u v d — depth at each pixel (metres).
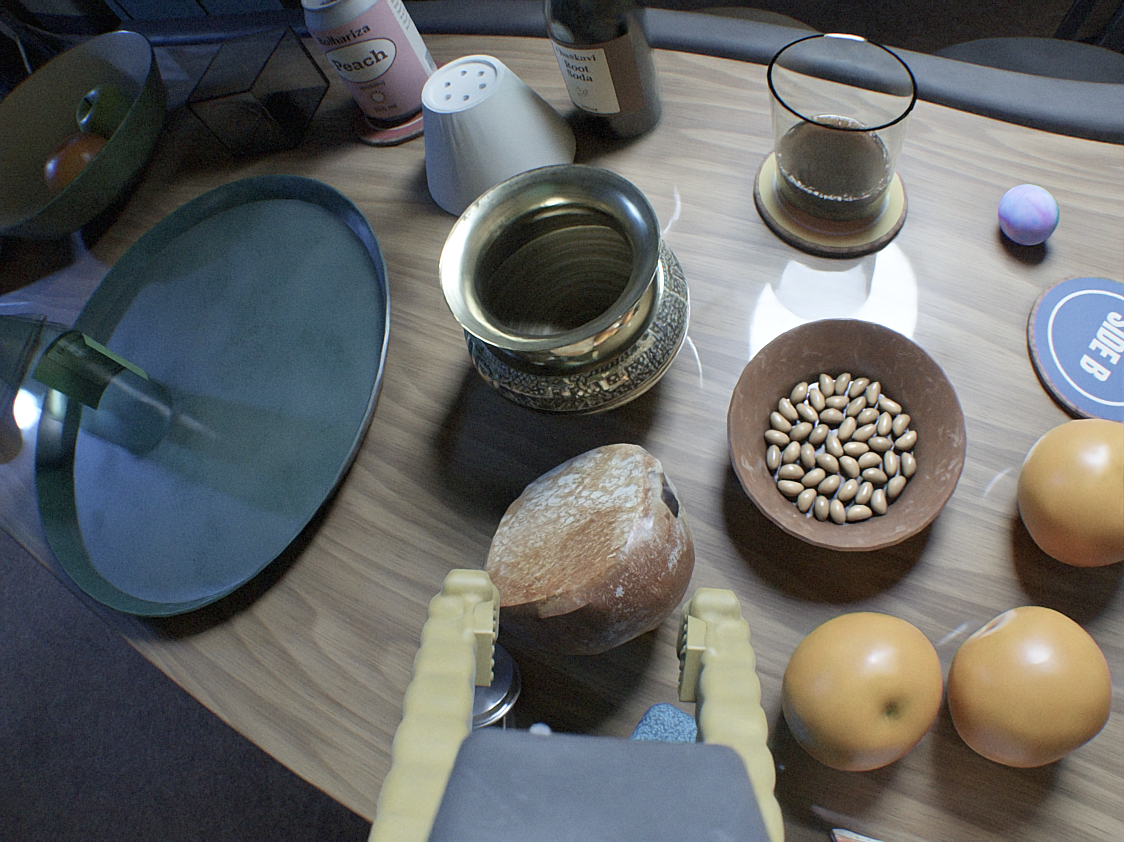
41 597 1.617
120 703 1.440
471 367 0.405
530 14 0.492
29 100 0.575
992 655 0.237
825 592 0.317
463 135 0.390
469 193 0.425
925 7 1.545
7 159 0.571
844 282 0.366
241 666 0.379
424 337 0.420
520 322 0.386
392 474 0.395
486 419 0.391
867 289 0.361
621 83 0.380
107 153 0.479
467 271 0.314
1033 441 0.311
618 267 0.378
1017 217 0.323
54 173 0.504
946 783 0.270
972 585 0.298
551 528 0.300
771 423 0.341
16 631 1.604
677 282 0.322
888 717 0.238
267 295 0.464
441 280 0.307
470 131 0.388
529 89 0.405
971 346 0.335
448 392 0.403
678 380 0.371
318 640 0.372
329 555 0.388
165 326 0.486
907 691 0.236
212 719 1.366
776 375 0.336
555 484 0.323
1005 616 0.254
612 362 0.310
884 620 0.260
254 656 0.379
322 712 0.357
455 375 0.406
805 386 0.340
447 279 0.308
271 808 1.266
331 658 0.367
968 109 0.381
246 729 0.364
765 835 0.055
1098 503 0.238
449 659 0.170
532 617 0.274
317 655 0.369
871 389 0.331
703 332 0.377
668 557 0.265
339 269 0.453
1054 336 0.318
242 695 0.372
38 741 1.466
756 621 0.321
